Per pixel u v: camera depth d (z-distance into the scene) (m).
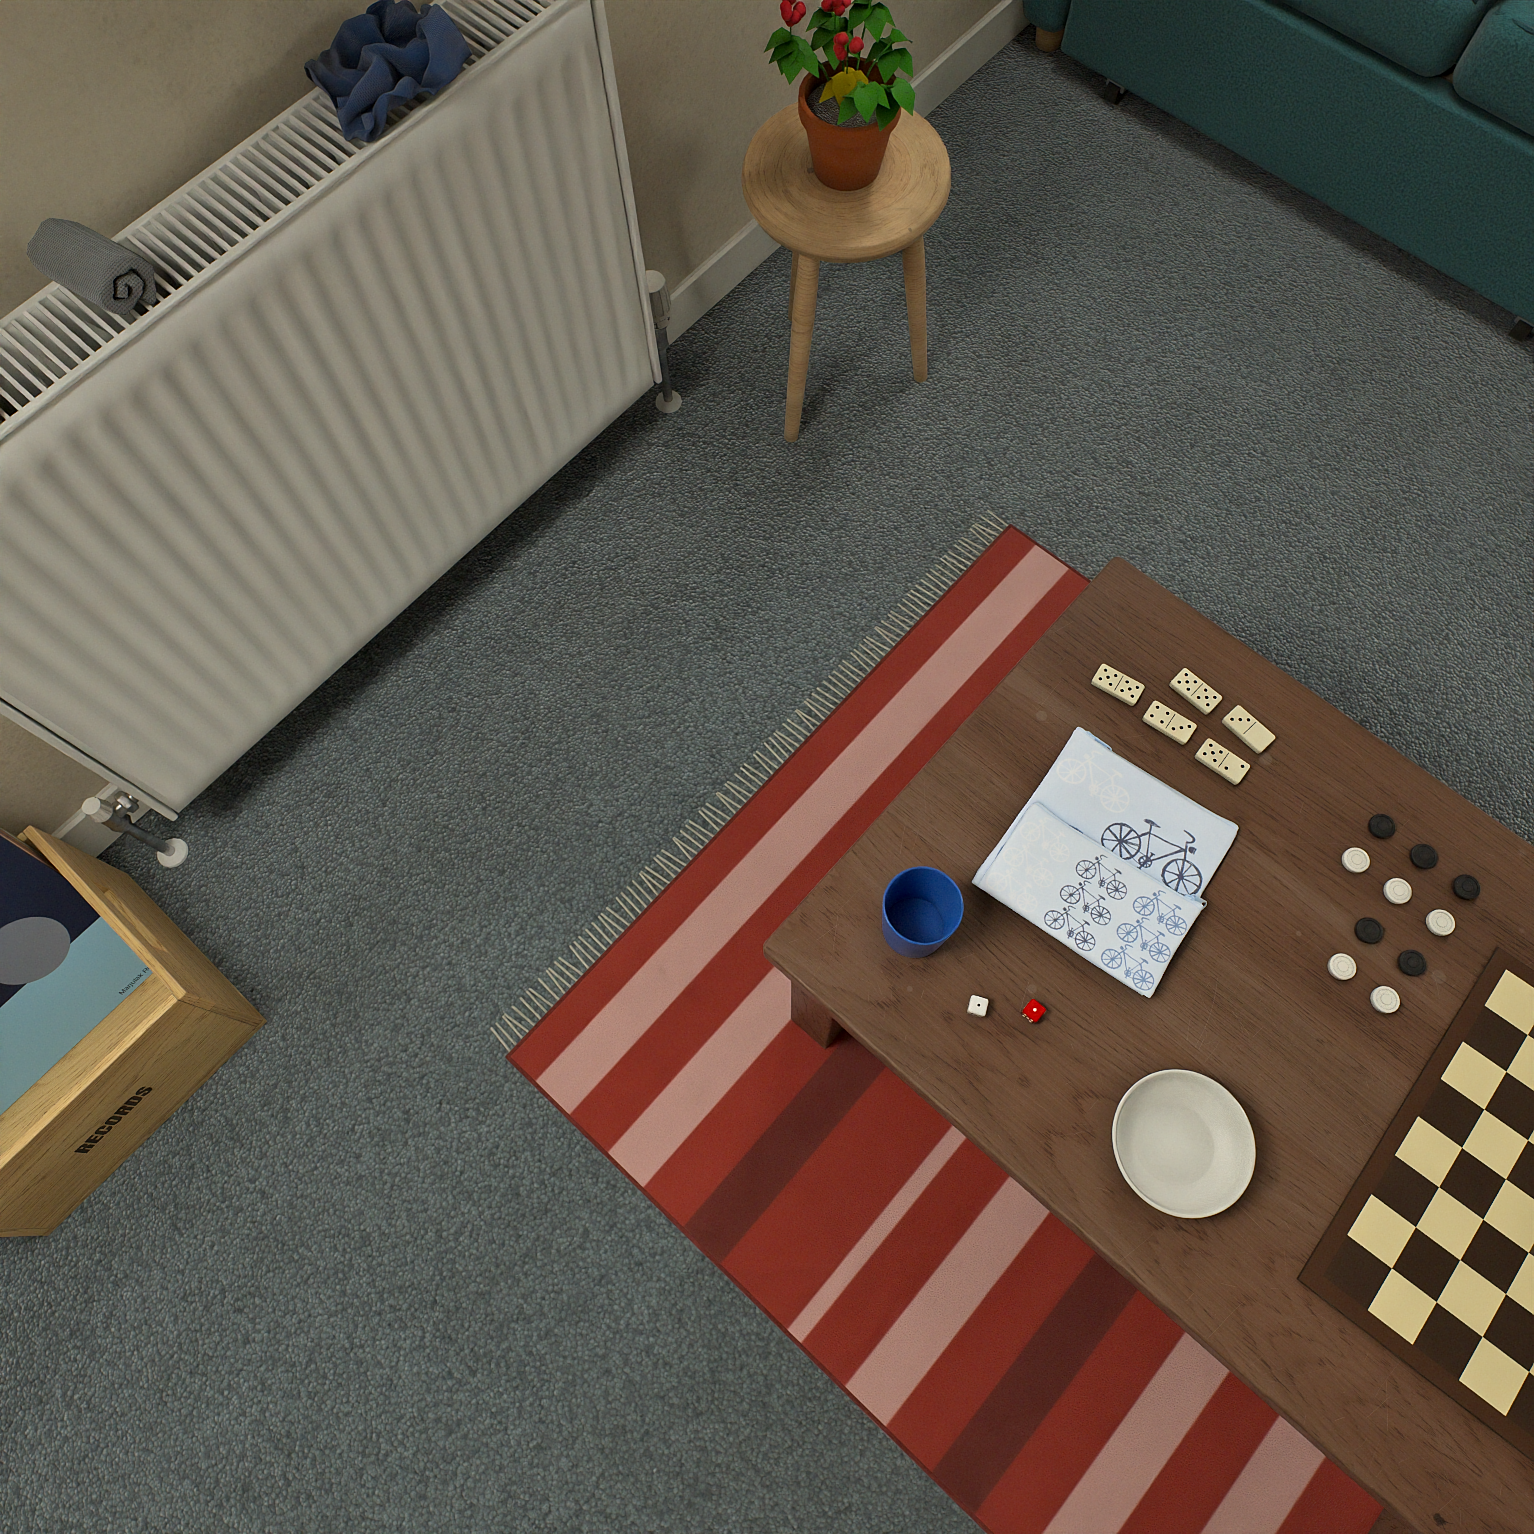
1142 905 1.084
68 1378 1.390
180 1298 1.417
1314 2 1.685
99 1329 1.407
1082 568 1.736
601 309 1.491
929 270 1.936
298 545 1.348
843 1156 1.450
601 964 1.541
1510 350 1.853
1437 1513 0.925
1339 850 1.114
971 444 1.816
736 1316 1.396
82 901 1.432
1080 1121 1.034
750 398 1.855
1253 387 1.840
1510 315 1.877
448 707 1.681
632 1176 1.448
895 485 1.793
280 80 1.107
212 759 1.470
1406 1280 0.981
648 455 1.822
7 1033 1.441
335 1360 1.390
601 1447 1.352
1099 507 1.771
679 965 1.538
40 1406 1.380
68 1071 1.503
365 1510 1.335
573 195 1.322
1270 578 1.723
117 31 0.970
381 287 1.188
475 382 1.395
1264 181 1.985
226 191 1.085
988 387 1.852
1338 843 1.117
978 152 2.023
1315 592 1.713
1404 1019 1.058
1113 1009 1.067
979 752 1.157
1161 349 1.870
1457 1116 1.025
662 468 1.814
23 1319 1.413
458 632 1.723
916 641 1.694
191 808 1.636
